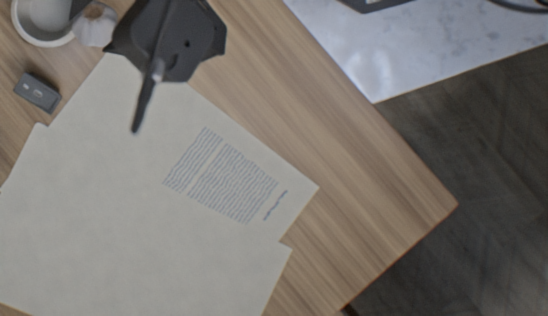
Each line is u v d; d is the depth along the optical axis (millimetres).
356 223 443
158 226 442
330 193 444
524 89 1183
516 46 537
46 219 442
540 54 1186
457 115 1181
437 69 536
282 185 444
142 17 187
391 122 1180
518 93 1182
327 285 442
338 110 447
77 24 345
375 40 537
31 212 442
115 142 445
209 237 442
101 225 442
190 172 445
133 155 444
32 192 443
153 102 447
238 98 447
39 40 385
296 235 443
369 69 536
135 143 445
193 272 440
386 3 529
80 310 440
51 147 444
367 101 447
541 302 1165
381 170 445
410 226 443
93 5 352
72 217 442
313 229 443
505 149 1178
